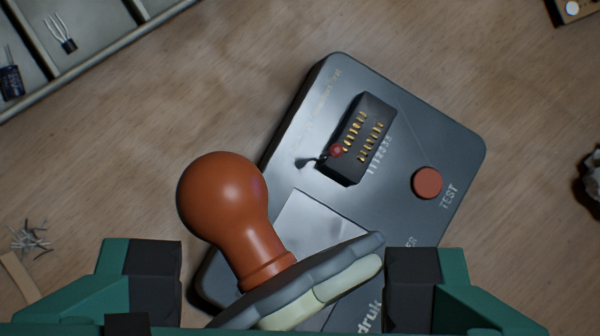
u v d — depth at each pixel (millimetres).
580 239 584
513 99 582
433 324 250
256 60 561
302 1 567
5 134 540
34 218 540
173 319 254
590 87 589
